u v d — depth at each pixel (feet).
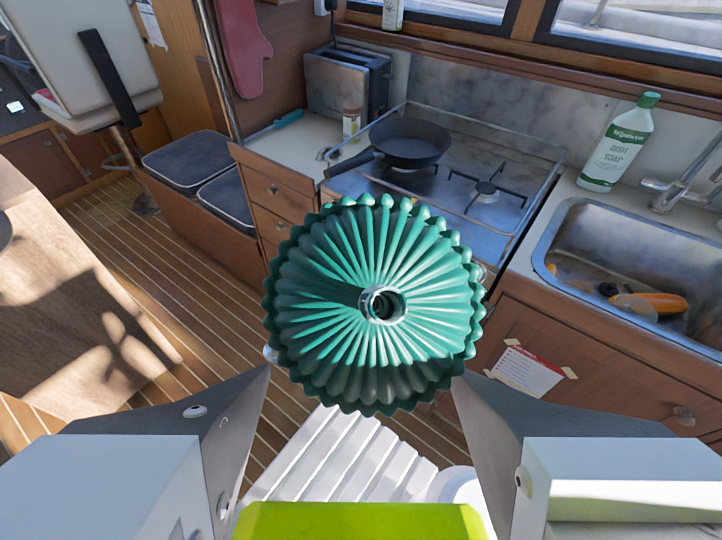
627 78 2.618
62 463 0.228
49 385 3.499
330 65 3.164
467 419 0.368
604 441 0.238
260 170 3.166
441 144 2.929
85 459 0.230
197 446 0.250
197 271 6.095
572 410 0.291
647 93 2.235
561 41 2.713
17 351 3.095
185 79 6.365
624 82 2.399
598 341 2.063
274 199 3.420
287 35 3.146
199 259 6.290
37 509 0.195
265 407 4.502
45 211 2.752
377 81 3.157
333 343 0.308
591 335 2.069
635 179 2.742
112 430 0.269
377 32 3.259
